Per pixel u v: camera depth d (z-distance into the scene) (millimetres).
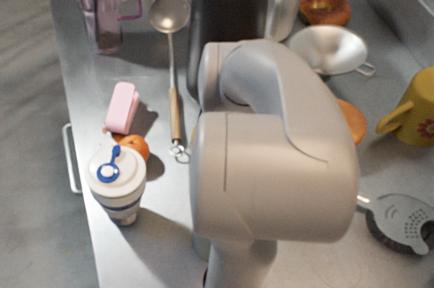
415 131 770
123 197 665
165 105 904
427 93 723
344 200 212
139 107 908
